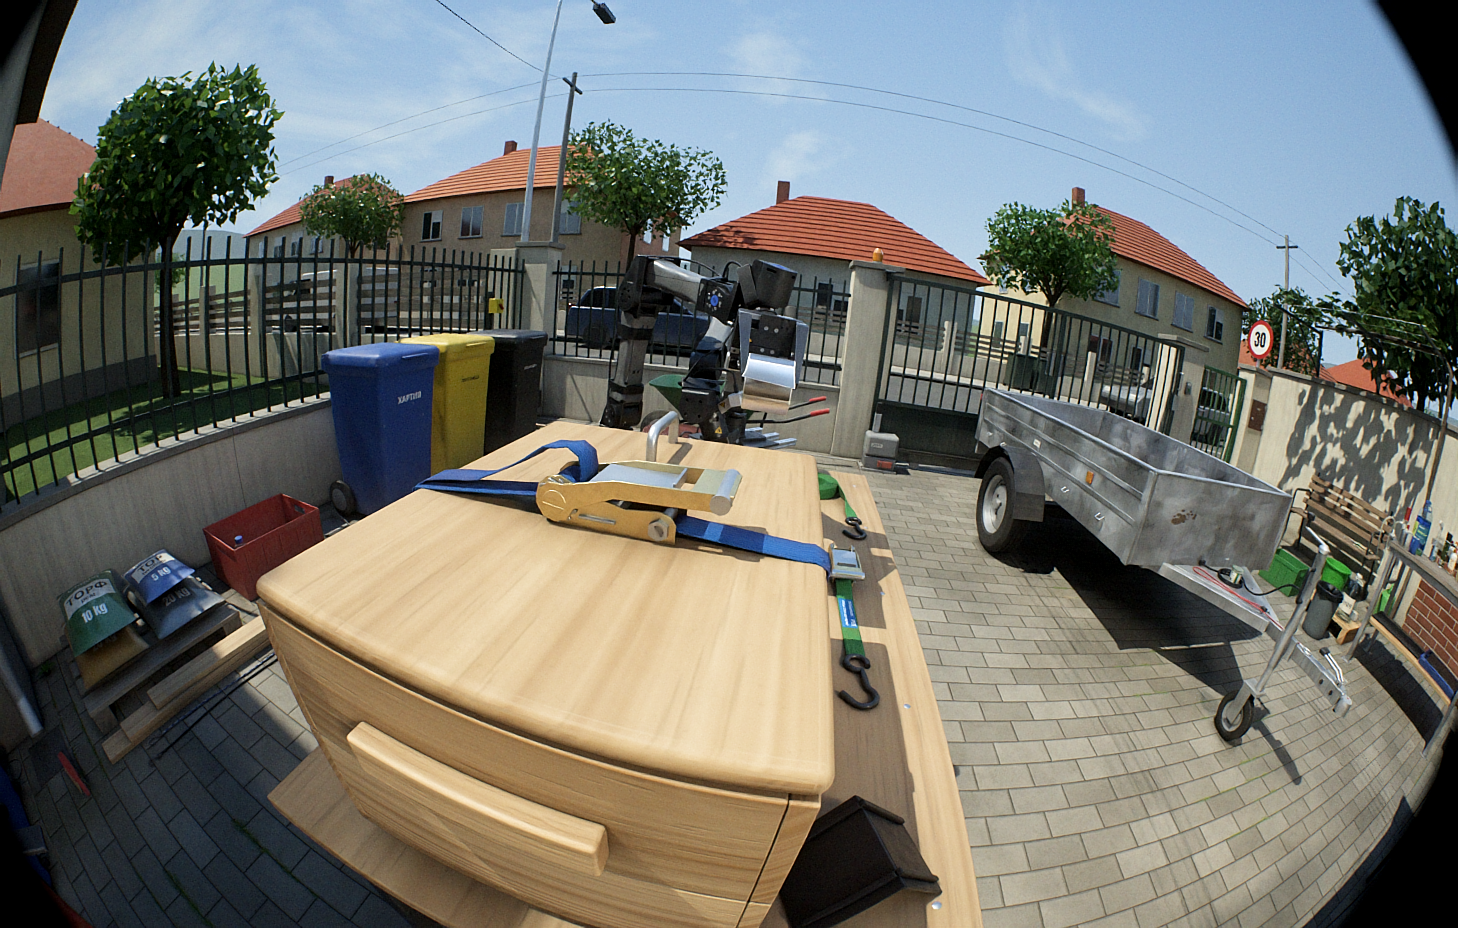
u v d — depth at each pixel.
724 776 0.144
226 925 0.272
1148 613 1.807
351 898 0.536
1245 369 3.187
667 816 0.155
